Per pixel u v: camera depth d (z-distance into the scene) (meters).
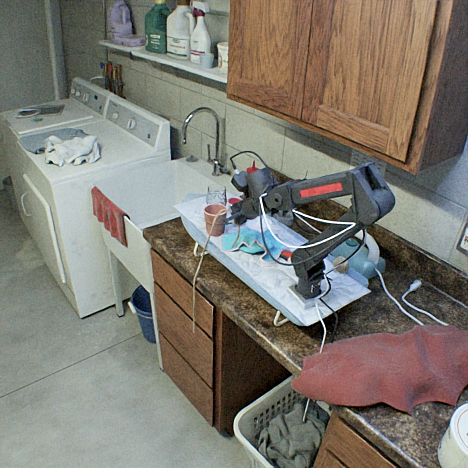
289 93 1.227
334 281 1.221
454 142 1.110
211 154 2.231
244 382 1.704
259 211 1.074
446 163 1.243
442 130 1.025
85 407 1.941
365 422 0.953
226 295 1.319
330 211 1.671
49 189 2.000
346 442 1.035
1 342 2.232
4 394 1.945
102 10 2.663
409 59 0.899
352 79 1.051
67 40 3.407
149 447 1.794
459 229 1.279
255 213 1.159
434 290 1.380
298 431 1.694
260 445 1.655
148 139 2.279
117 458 1.732
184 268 1.430
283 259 1.301
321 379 1.019
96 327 2.399
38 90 3.581
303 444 1.619
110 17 2.309
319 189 0.964
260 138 1.890
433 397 1.002
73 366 2.146
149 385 2.087
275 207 1.080
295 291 1.149
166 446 1.806
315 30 1.074
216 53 1.930
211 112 1.938
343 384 0.985
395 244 1.471
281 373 1.887
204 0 1.866
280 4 1.143
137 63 2.550
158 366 2.195
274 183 1.094
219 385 1.591
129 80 2.706
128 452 1.763
